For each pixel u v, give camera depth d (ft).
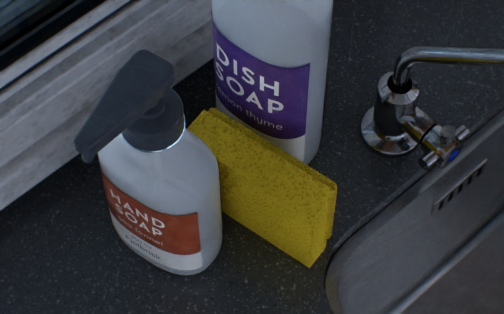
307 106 2.229
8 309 2.281
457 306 2.925
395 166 2.450
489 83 2.561
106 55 2.270
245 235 2.366
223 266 2.330
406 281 2.839
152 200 2.063
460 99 2.539
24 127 2.236
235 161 2.200
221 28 2.123
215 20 2.132
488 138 2.542
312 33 2.027
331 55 2.603
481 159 2.612
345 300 2.570
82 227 2.378
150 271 2.325
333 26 2.647
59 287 2.307
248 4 2.007
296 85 2.142
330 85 2.560
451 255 2.981
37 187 2.429
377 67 2.585
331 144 2.480
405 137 2.450
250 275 2.319
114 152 2.067
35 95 2.192
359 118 2.514
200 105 2.535
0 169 2.278
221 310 2.279
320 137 2.422
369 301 2.726
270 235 2.315
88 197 2.416
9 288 2.306
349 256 2.389
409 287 2.897
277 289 2.302
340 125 2.505
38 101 2.210
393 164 2.452
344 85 2.560
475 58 2.092
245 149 2.213
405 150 2.450
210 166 2.069
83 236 2.367
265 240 2.360
